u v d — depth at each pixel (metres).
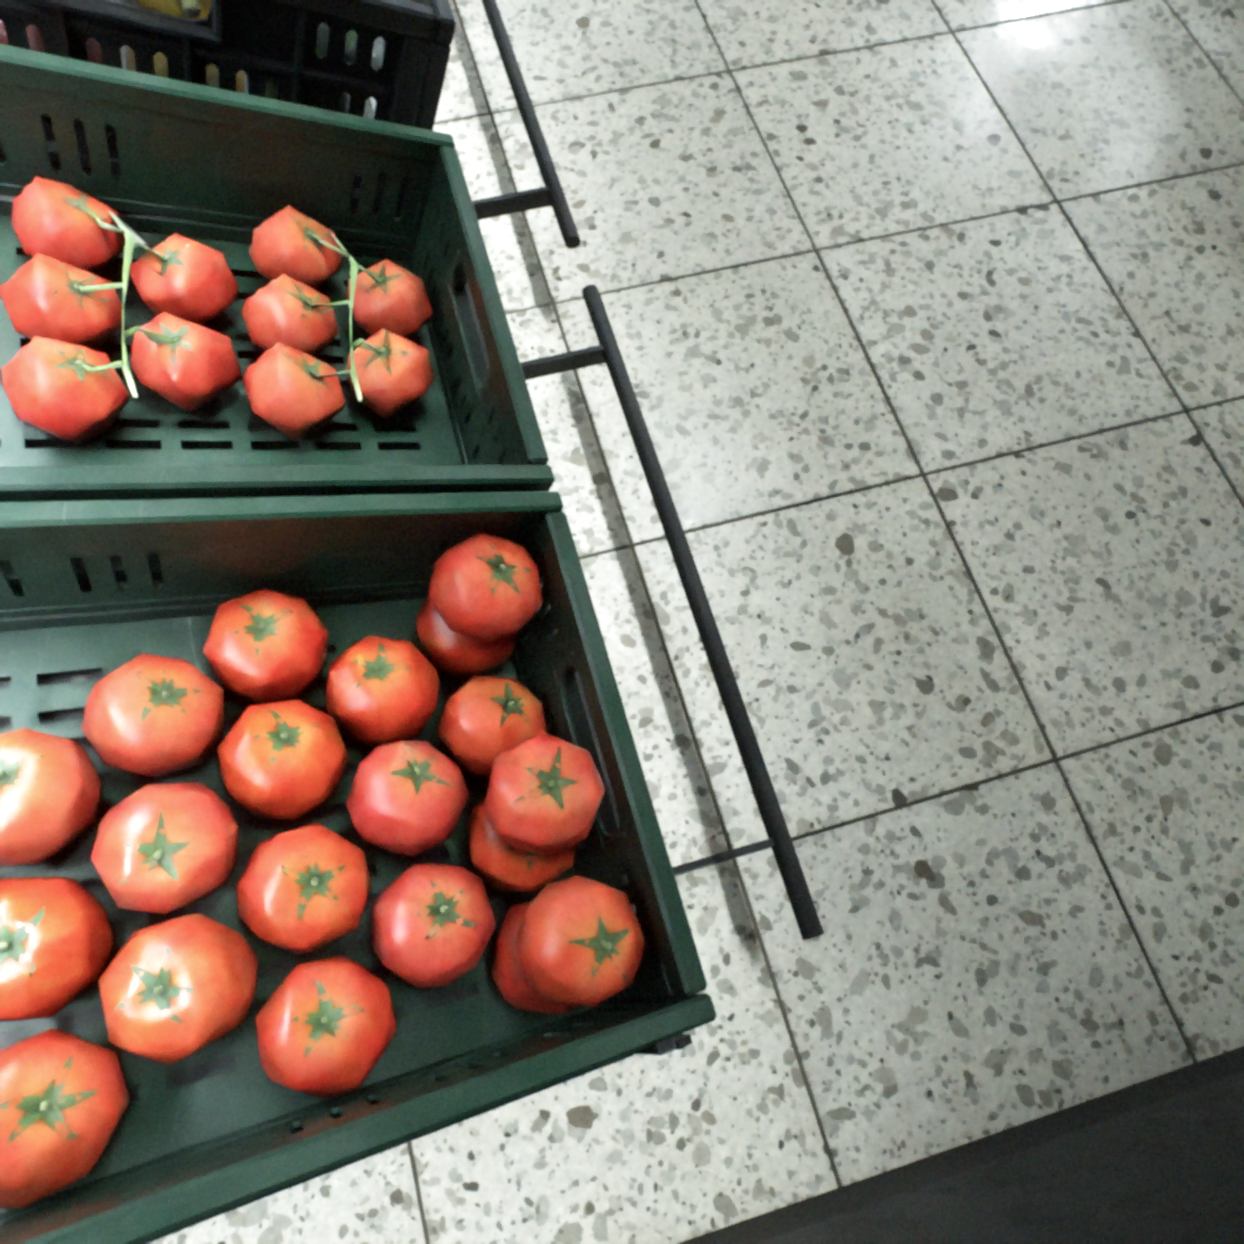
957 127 0.951
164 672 0.397
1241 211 0.916
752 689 0.712
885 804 0.681
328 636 0.491
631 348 0.832
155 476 0.377
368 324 0.568
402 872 0.452
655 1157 0.590
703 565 0.751
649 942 0.407
